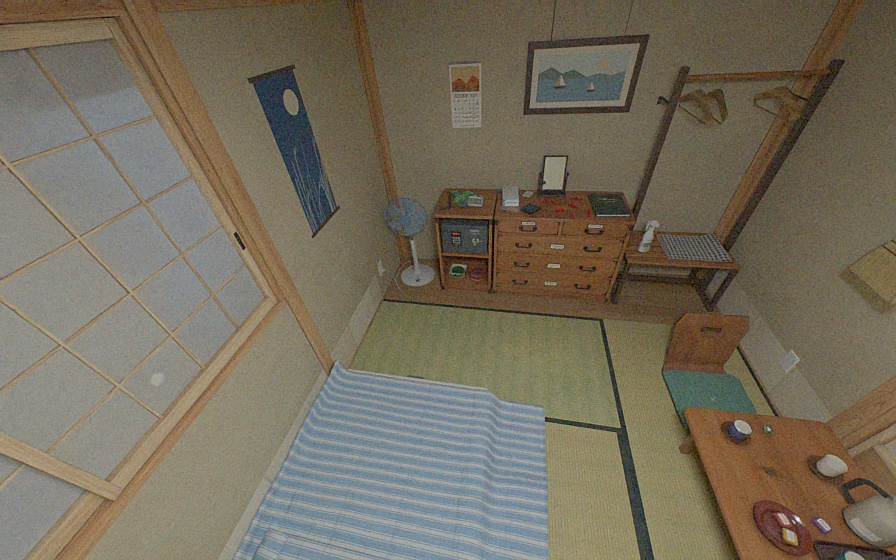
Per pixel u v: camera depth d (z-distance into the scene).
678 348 2.049
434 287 2.888
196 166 1.128
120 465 0.981
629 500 1.603
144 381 1.041
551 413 1.958
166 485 1.091
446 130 2.384
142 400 1.039
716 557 1.424
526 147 2.354
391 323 2.600
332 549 1.428
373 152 2.445
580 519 1.559
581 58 1.949
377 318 2.652
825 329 1.629
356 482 1.652
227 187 1.223
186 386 1.178
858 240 1.505
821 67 1.746
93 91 0.865
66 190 0.828
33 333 0.789
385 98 2.321
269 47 1.388
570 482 1.678
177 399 1.140
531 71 2.031
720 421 1.537
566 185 2.478
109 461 0.963
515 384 2.119
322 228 1.868
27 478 0.820
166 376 1.107
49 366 0.821
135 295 0.987
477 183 2.606
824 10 1.644
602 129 2.184
